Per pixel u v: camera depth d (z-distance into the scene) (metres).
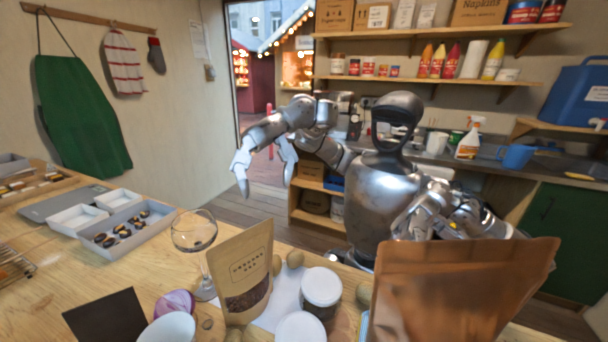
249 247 0.375
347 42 1.778
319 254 1.737
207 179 2.325
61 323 0.409
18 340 0.381
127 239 0.559
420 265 0.221
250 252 0.378
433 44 1.564
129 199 0.800
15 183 0.840
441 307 0.229
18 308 0.432
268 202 2.420
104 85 1.353
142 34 1.494
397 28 1.491
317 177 1.867
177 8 1.683
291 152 0.380
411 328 0.232
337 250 0.843
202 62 1.988
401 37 1.578
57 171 0.963
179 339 0.361
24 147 1.099
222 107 2.330
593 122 1.205
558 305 1.392
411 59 1.649
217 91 2.222
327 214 2.052
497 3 1.225
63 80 1.149
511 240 0.220
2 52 0.986
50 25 1.103
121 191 0.811
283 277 0.515
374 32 1.491
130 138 1.548
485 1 1.242
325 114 0.384
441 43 1.441
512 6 1.247
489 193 1.651
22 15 1.018
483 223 0.370
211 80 2.109
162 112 1.729
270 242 0.414
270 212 2.246
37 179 0.911
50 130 1.136
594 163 1.350
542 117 1.416
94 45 1.274
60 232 0.632
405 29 1.418
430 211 0.324
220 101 2.287
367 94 1.866
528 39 1.307
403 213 0.347
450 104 1.658
